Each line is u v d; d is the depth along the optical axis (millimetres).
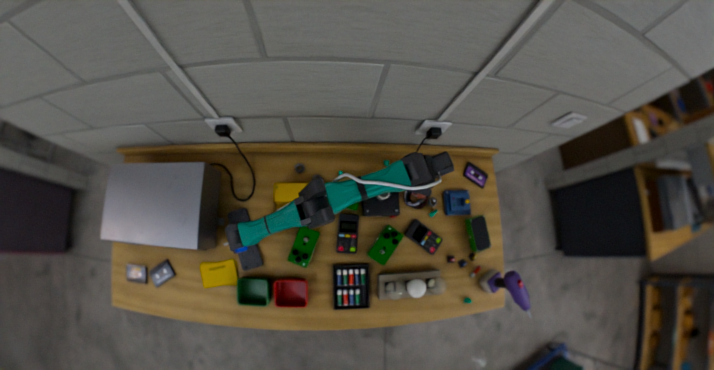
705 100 1138
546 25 284
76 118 470
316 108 576
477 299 760
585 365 1512
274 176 799
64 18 195
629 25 228
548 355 1404
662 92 357
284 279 692
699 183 627
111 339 1238
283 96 516
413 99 539
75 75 318
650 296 1611
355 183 504
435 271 742
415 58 401
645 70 309
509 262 1710
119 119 523
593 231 1390
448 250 794
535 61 371
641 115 1321
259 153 812
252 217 759
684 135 692
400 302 738
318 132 715
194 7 261
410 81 471
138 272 657
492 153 850
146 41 297
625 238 1107
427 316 733
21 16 150
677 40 205
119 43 283
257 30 326
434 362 1478
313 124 661
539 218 1829
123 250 674
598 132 1560
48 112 403
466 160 882
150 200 608
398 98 536
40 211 1059
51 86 318
